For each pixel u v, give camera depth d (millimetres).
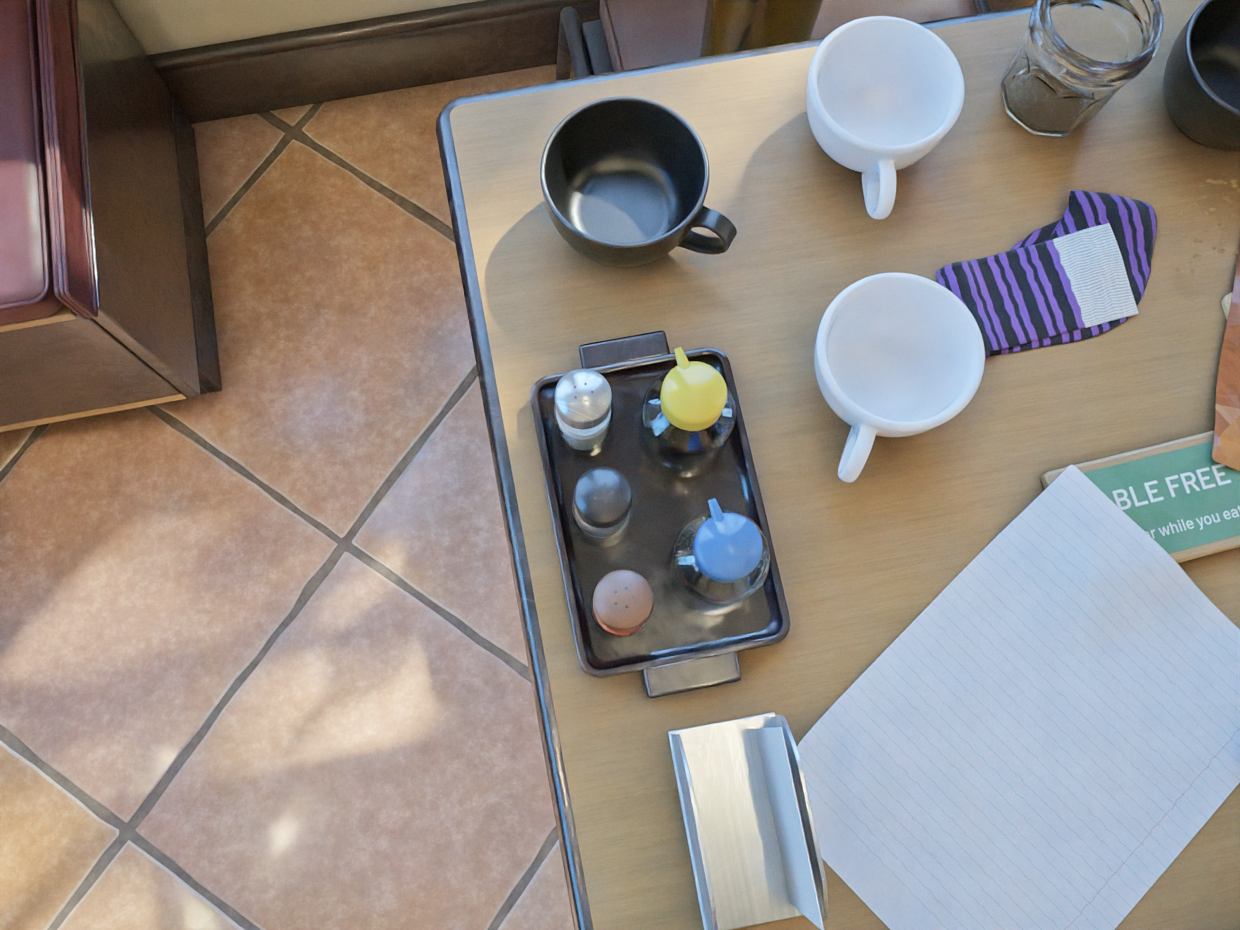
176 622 1380
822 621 670
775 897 626
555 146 690
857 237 736
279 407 1454
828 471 694
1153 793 645
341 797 1328
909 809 642
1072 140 757
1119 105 765
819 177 748
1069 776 647
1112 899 630
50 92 1072
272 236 1517
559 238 734
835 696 659
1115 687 661
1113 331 721
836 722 653
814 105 692
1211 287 730
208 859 1308
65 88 1112
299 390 1460
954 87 698
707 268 729
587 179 731
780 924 625
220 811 1322
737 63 770
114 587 1391
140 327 1188
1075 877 633
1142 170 752
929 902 629
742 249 733
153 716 1350
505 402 704
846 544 682
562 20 1135
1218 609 673
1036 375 712
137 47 1360
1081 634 667
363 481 1429
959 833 639
